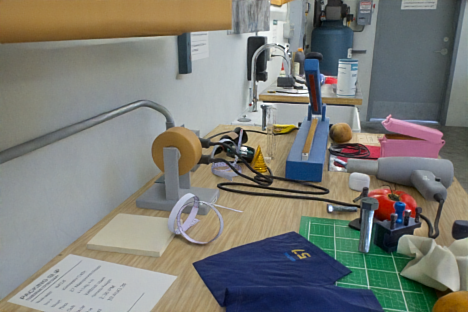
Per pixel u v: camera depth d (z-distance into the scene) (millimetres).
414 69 5518
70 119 776
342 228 828
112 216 885
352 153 1296
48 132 720
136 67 1012
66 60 752
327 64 4942
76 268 695
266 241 779
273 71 3099
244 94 2203
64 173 772
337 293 621
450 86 5322
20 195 666
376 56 5435
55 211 755
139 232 792
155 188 979
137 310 593
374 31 5360
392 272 681
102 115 852
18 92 645
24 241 683
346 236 797
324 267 691
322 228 828
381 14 5375
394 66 5568
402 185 1056
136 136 1041
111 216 885
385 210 832
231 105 1951
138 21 364
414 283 652
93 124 816
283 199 972
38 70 684
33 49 669
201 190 967
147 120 1094
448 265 599
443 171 993
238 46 1992
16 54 635
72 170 795
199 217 881
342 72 2357
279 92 2539
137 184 1067
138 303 608
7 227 644
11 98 632
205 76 1538
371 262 710
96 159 873
